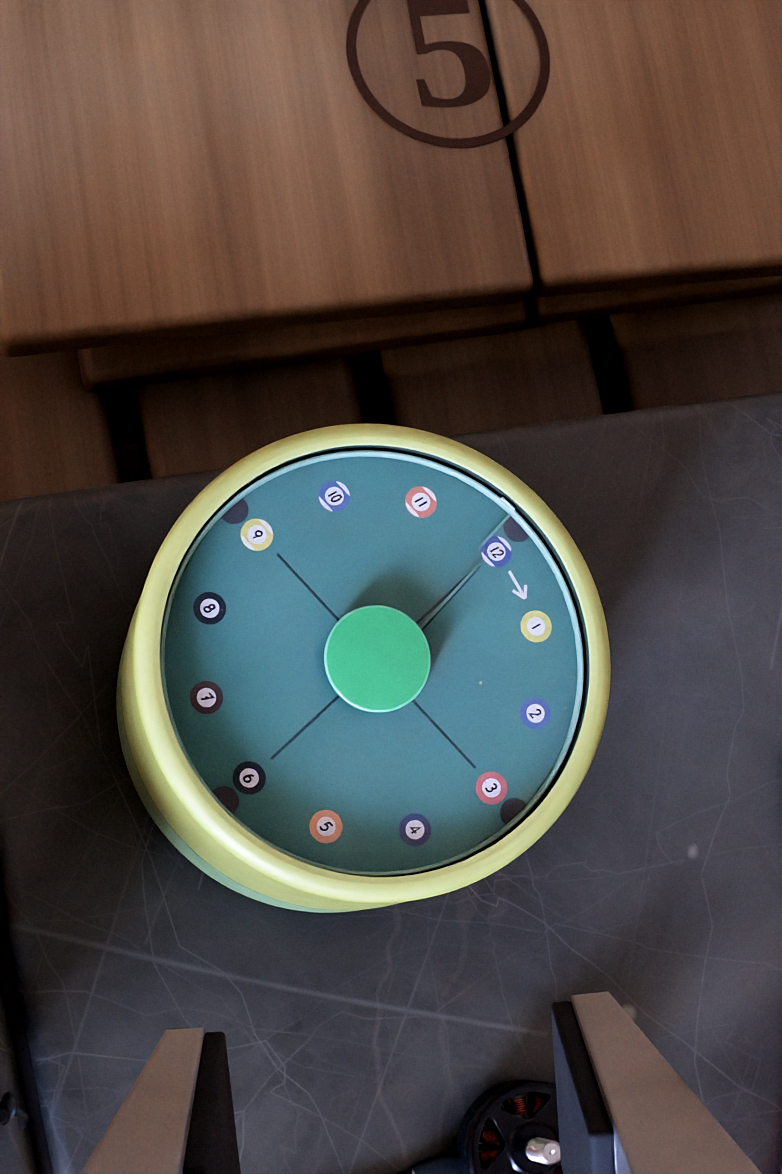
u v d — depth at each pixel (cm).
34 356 55.7
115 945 43.5
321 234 51.4
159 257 50.5
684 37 54.5
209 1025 43.5
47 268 49.9
